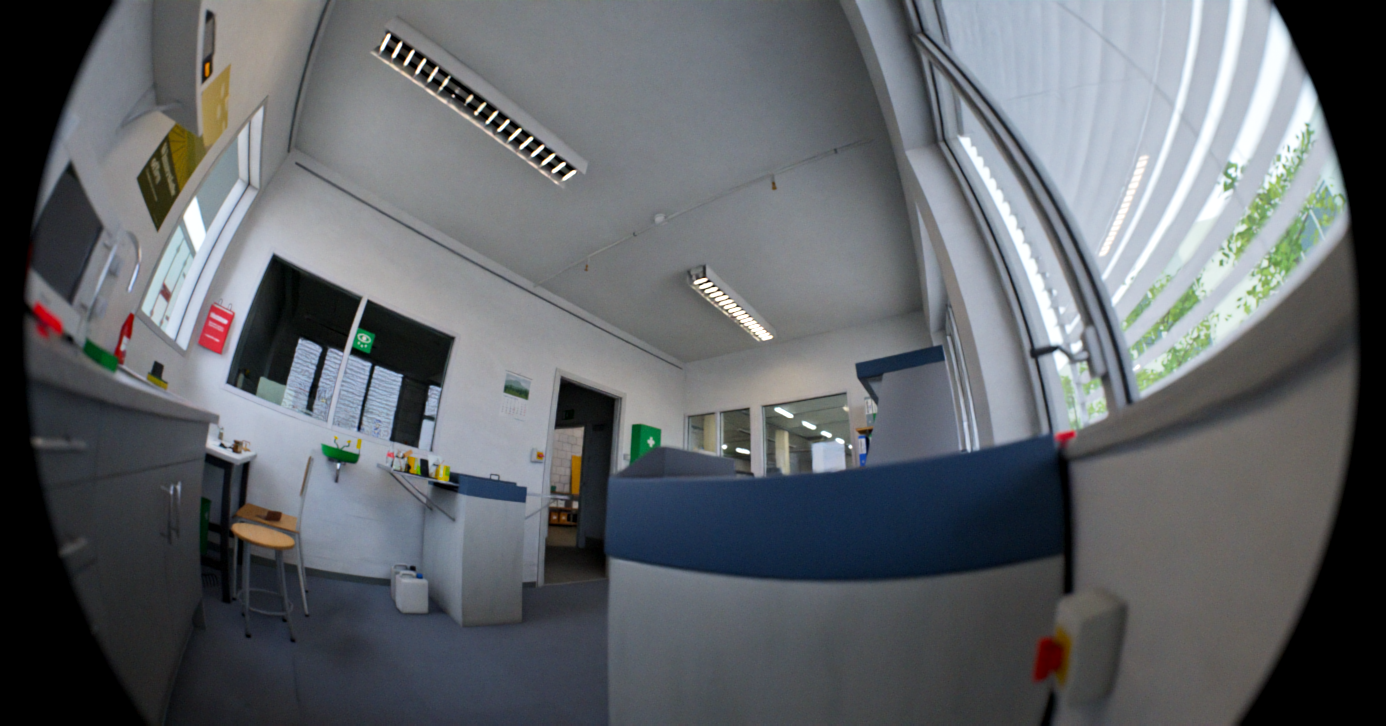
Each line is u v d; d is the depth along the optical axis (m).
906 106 1.320
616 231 2.931
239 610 0.523
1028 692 0.252
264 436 1.333
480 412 2.872
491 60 1.505
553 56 1.547
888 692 0.392
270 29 0.509
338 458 1.574
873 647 0.446
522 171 2.296
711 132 2.056
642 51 1.564
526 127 1.837
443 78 1.492
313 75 1.183
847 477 0.594
